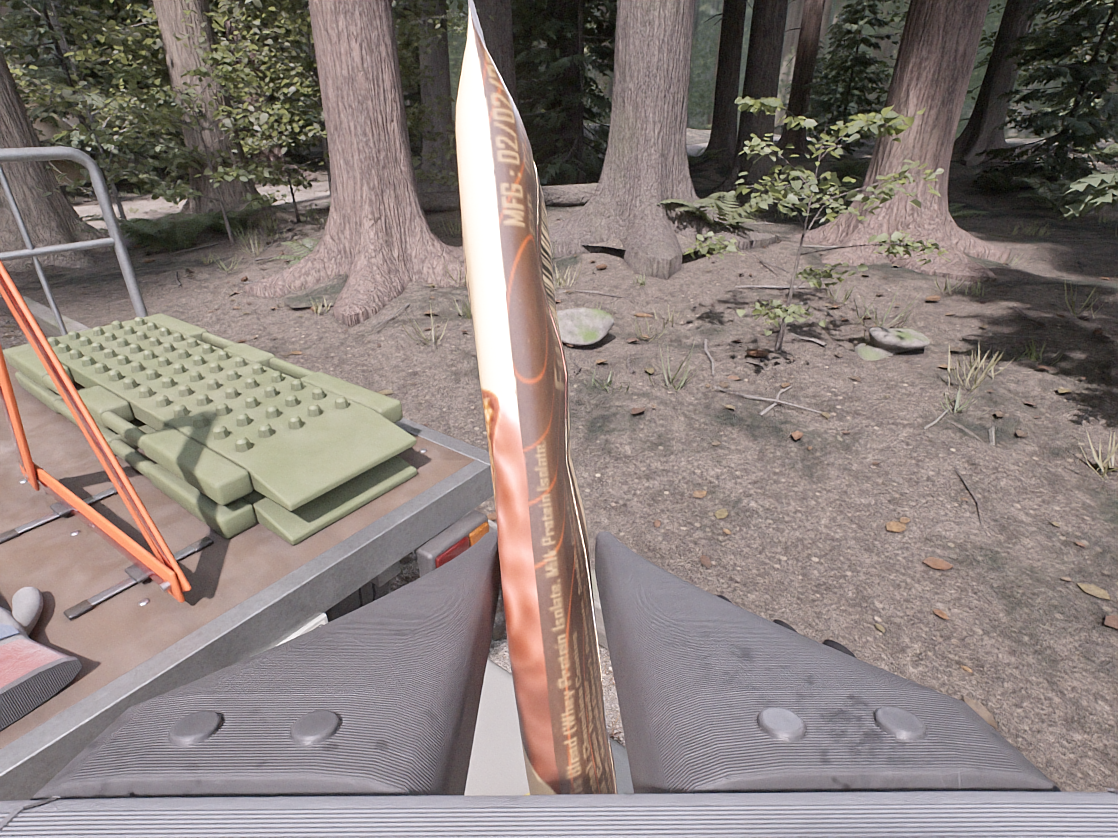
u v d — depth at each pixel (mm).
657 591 94
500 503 106
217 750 56
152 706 63
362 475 868
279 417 898
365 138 3625
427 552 834
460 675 75
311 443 833
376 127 3634
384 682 67
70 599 678
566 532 110
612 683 1295
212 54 4461
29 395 1182
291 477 772
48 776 526
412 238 3965
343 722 60
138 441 857
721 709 62
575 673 106
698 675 69
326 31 3413
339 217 3913
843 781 53
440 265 3993
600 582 118
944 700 64
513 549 104
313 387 997
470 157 107
